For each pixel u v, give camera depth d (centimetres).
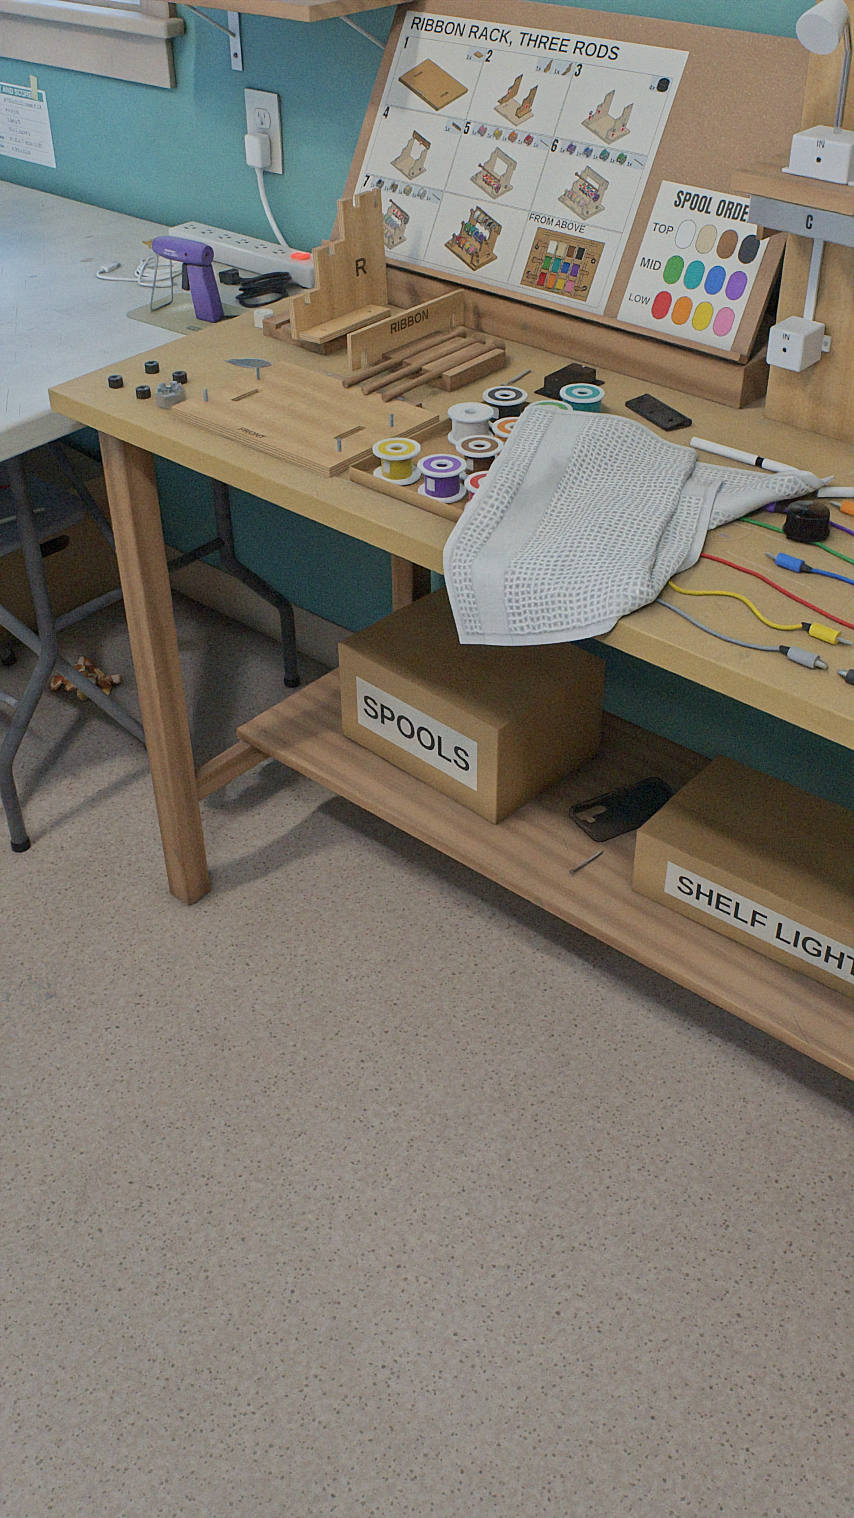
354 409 157.8
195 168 228.5
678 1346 156.3
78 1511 142.5
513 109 171.8
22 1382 153.8
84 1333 158.4
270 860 221.9
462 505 141.4
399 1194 172.8
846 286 144.2
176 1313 160.4
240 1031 194.1
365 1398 152.0
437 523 138.9
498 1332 158.0
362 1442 148.1
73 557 275.1
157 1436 148.8
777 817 178.6
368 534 140.9
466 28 175.4
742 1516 141.2
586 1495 143.3
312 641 264.8
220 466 151.8
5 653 264.8
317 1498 143.5
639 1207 170.8
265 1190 173.5
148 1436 148.8
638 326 161.7
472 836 192.0
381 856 222.4
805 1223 168.6
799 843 174.5
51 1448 147.8
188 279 199.0
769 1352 155.5
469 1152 177.7
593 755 204.9
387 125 183.0
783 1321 158.4
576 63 166.6
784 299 149.5
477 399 162.5
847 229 128.7
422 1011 196.6
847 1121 180.4
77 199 252.5
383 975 202.1
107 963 204.6
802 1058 188.8
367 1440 148.3
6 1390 153.0
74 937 208.9
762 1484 143.8
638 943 175.5
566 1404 151.2
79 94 238.9
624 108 163.1
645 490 139.7
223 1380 153.9
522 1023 194.6
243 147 219.2
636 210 162.7
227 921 211.2
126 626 277.0
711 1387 152.4
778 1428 148.5
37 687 213.6
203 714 253.2
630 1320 158.9
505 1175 174.8
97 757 243.6
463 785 194.8
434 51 178.3
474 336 171.5
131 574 181.3
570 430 146.7
